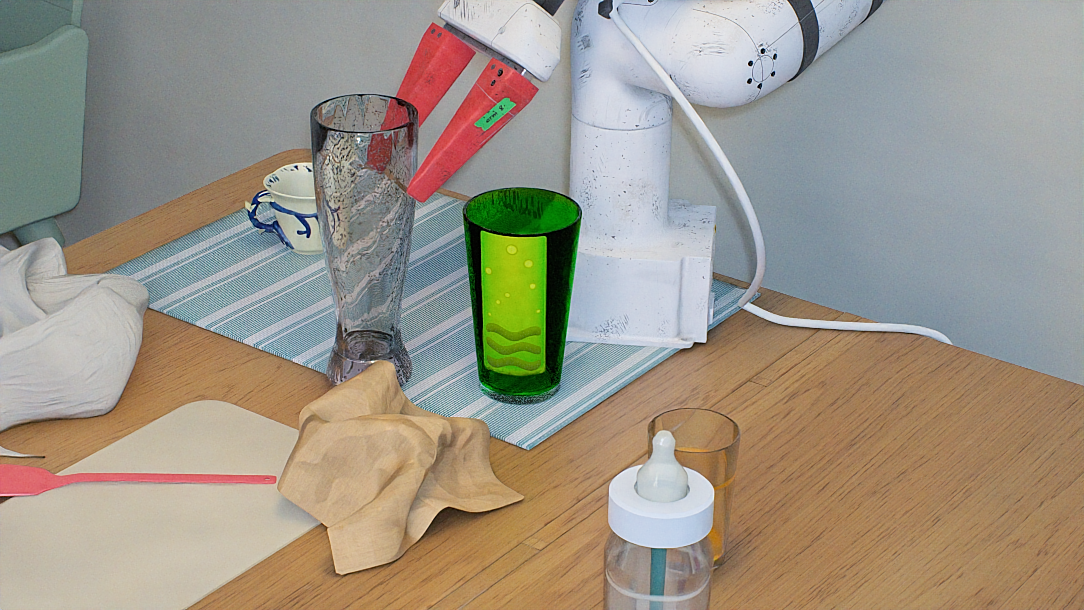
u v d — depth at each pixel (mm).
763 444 1706
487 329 1719
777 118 2427
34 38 2664
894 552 1575
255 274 1950
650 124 1793
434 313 1889
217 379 1782
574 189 1835
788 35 1725
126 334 1735
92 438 1695
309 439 1585
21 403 1692
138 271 1947
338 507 1586
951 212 2341
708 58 1702
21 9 2673
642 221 1827
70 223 3184
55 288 1805
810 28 1738
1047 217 2278
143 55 2976
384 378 1662
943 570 1555
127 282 1832
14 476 1633
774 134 2436
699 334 1844
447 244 2012
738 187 1705
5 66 2533
